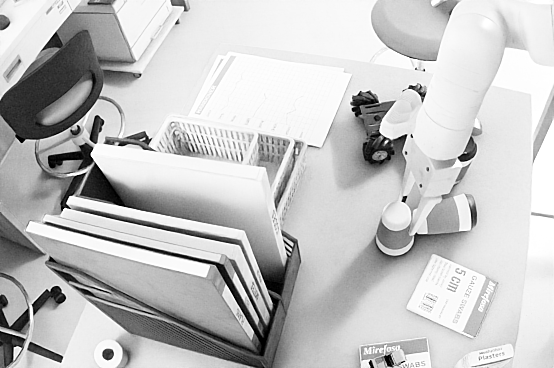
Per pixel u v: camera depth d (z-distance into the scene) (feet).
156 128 7.517
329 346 2.533
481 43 1.524
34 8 5.414
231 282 1.730
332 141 3.260
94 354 2.563
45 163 7.461
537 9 1.459
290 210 3.020
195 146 3.249
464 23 1.549
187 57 8.323
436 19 5.285
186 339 2.354
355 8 8.517
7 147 7.685
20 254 6.579
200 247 1.755
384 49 6.600
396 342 2.461
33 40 5.482
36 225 1.697
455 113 1.842
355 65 3.617
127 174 2.123
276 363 2.517
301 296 2.711
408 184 2.498
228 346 2.172
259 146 3.113
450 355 2.401
